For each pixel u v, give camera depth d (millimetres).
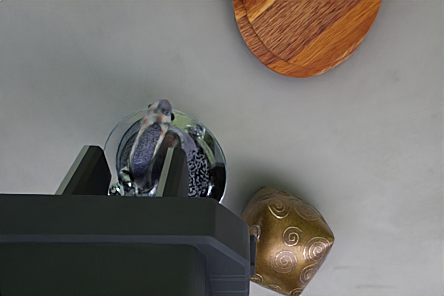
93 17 269
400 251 386
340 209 357
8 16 264
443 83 310
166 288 124
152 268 128
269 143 322
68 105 295
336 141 326
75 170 174
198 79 294
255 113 309
